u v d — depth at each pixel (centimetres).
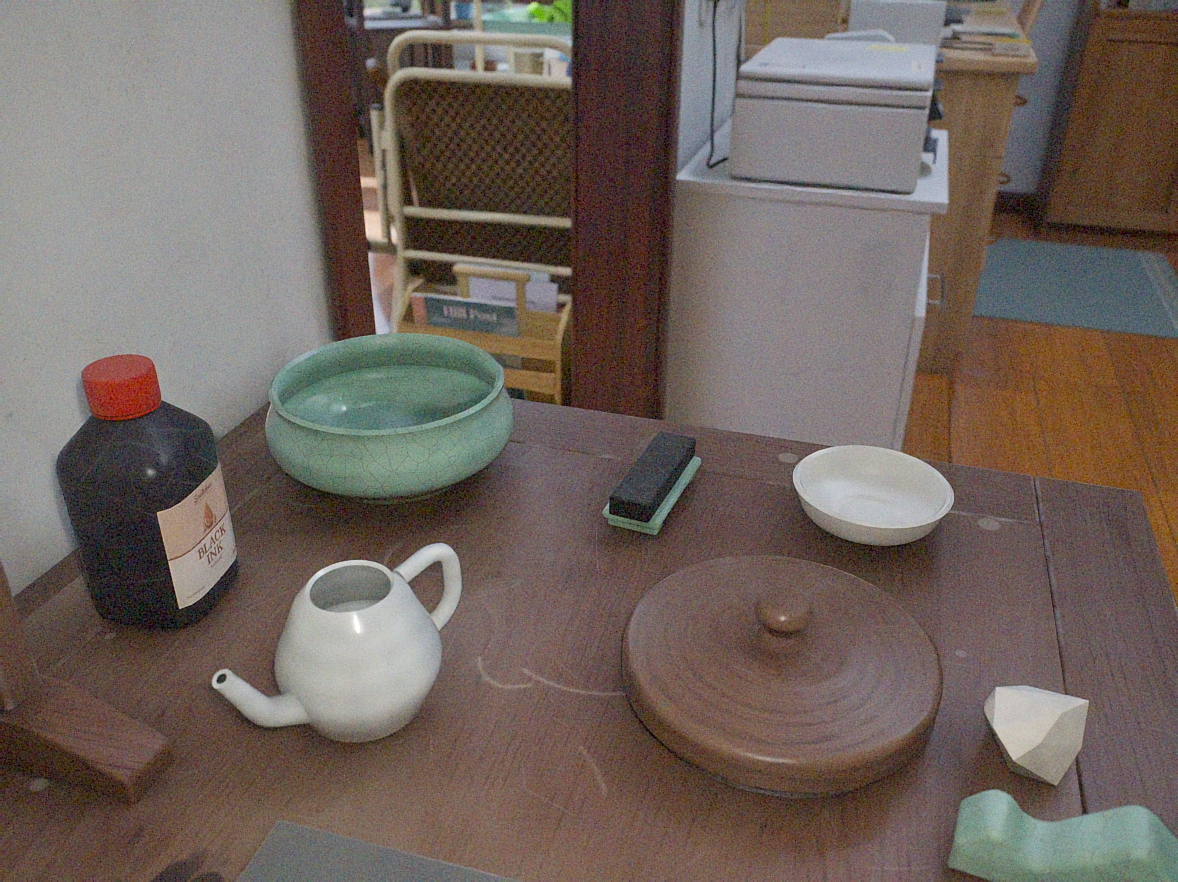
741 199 183.7
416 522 56.8
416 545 54.9
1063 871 34.8
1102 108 324.9
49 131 49.3
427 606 50.3
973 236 236.3
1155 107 320.4
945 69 220.7
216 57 60.2
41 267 50.1
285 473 61.4
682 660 42.4
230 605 50.2
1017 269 322.2
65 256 51.4
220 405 65.6
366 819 38.9
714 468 62.3
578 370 202.5
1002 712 40.1
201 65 59.0
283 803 39.5
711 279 192.4
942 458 216.7
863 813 39.3
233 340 65.9
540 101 212.0
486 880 36.2
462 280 217.2
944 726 43.4
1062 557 54.4
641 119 175.7
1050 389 246.7
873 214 178.0
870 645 43.2
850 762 38.1
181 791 40.0
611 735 42.8
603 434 66.0
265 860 36.8
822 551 54.7
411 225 237.7
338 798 39.8
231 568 51.0
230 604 50.3
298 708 40.2
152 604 47.6
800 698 40.4
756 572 47.9
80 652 47.1
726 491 60.0
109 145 53.1
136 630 48.5
